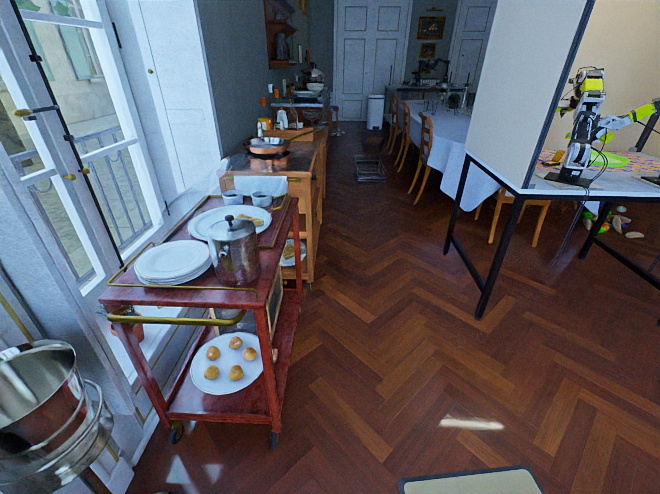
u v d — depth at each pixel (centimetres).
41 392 66.3
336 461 117.9
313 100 321.7
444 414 133.9
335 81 746.1
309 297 199.7
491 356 160.6
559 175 145.1
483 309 177.7
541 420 131.8
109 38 137.9
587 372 152.4
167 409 115.5
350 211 314.6
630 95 183.6
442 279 217.0
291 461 117.8
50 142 111.2
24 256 68.9
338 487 110.7
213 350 124.3
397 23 684.4
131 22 144.1
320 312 187.8
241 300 84.0
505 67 154.5
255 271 90.7
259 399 121.4
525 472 114.6
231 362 124.2
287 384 145.9
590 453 120.8
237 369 116.6
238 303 83.1
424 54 710.6
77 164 122.9
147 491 109.3
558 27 116.5
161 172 181.9
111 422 69.3
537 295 202.7
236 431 127.2
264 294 86.3
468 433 127.0
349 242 260.7
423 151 333.8
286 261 209.9
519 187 138.8
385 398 140.2
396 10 672.1
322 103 318.4
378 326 178.1
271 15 317.9
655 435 126.8
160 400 110.7
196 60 146.4
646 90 181.9
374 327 177.4
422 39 697.0
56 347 63.3
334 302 195.7
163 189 187.5
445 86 495.0
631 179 151.1
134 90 159.3
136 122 157.5
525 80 136.8
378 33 694.8
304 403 137.8
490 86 169.9
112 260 141.6
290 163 172.6
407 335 172.4
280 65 326.6
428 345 166.4
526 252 248.6
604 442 124.3
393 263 233.9
